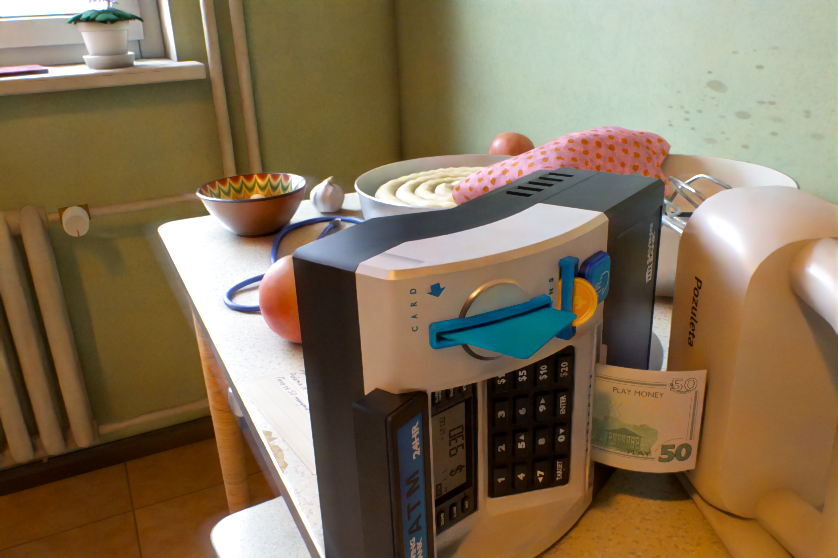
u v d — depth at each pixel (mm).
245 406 581
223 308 761
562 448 416
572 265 346
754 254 362
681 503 449
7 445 1545
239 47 1553
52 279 1426
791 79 826
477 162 1190
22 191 1509
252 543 859
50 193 1534
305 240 963
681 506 447
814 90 803
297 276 348
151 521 1576
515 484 418
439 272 317
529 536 403
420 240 351
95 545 1513
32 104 1467
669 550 413
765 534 410
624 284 424
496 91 1395
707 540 419
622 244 409
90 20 1493
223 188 1030
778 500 404
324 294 340
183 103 1593
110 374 1713
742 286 366
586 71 1145
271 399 584
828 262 343
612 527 432
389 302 317
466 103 1510
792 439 401
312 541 434
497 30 1351
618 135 836
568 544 420
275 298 643
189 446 1836
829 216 367
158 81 1466
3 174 1484
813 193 829
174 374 1783
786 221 365
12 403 1466
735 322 374
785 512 395
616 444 416
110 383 1720
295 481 485
